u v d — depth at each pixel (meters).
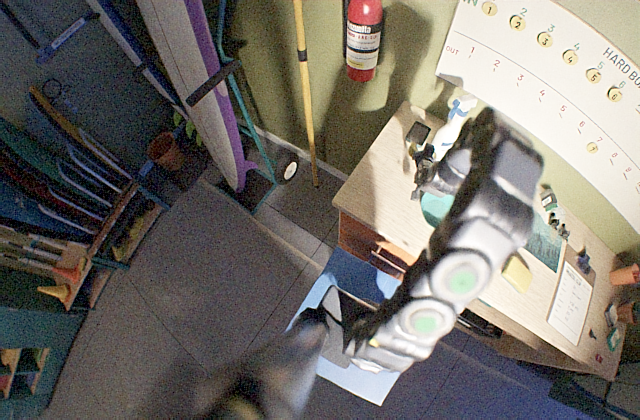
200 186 1.748
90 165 1.267
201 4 0.474
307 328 0.268
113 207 1.252
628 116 0.275
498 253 0.156
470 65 0.539
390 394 1.175
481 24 0.418
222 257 1.533
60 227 0.898
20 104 0.579
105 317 1.336
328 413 1.143
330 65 0.891
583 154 0.457
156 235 1.603
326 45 0.806
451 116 0.538
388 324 0.220
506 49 0.427
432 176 0.362
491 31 0.416
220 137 1.069
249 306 1.410
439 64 0.603
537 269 0.571
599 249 0.569
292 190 1.704
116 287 1.438
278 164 1.513
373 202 0.674
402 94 0.814
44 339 0.868
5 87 0.446
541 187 0.678
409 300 0.199
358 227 0.732
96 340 1.252
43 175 0.661
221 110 0.878
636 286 0.493
